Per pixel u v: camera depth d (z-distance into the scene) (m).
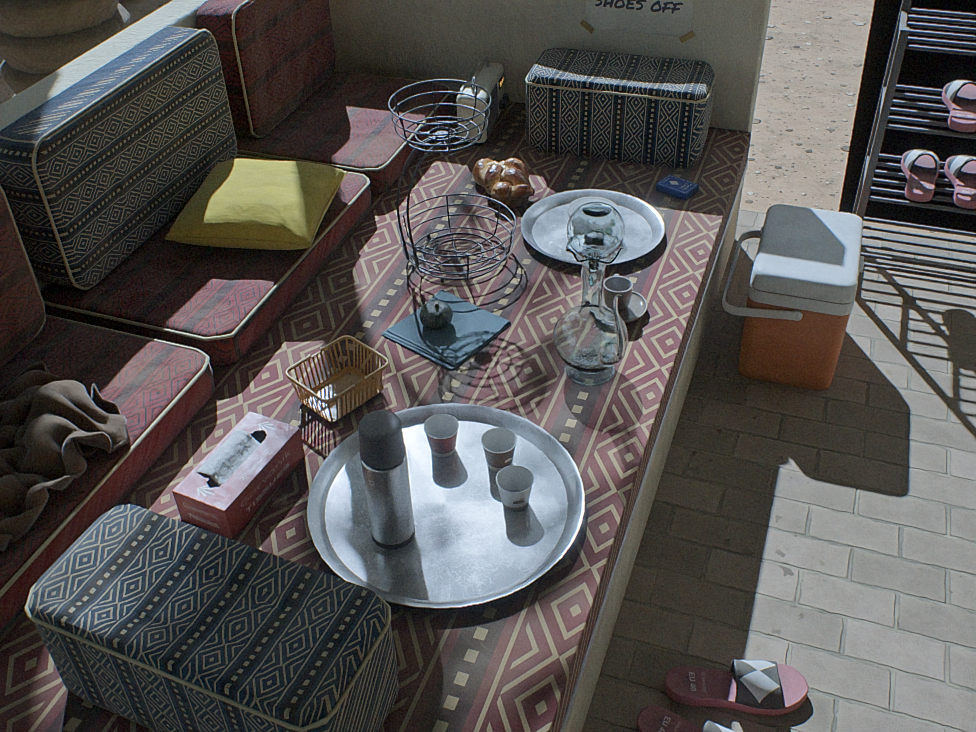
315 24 2.903
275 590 1.407
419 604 1.615
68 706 1.514
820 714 1.929
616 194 2.611
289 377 1.974
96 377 1.983
